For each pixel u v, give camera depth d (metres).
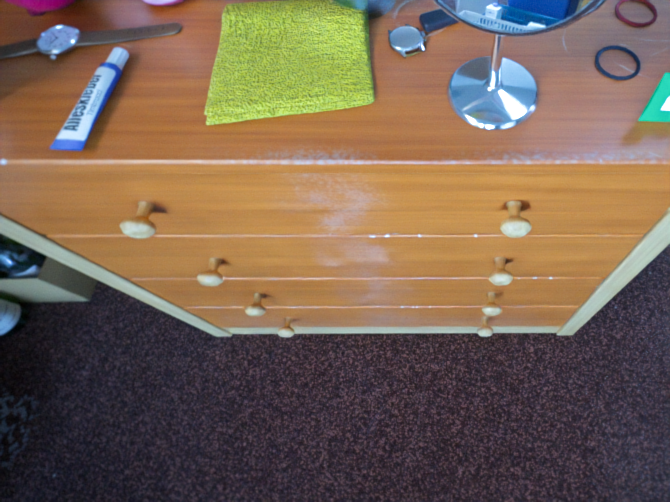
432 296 0.821
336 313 0.922
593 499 0.929
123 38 0.487
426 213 0.532
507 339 1.089
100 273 0.699
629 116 0.440
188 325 1.104
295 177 0.461
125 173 0.428
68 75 0.464
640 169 0.423
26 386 1.034
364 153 0.417
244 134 0.427
